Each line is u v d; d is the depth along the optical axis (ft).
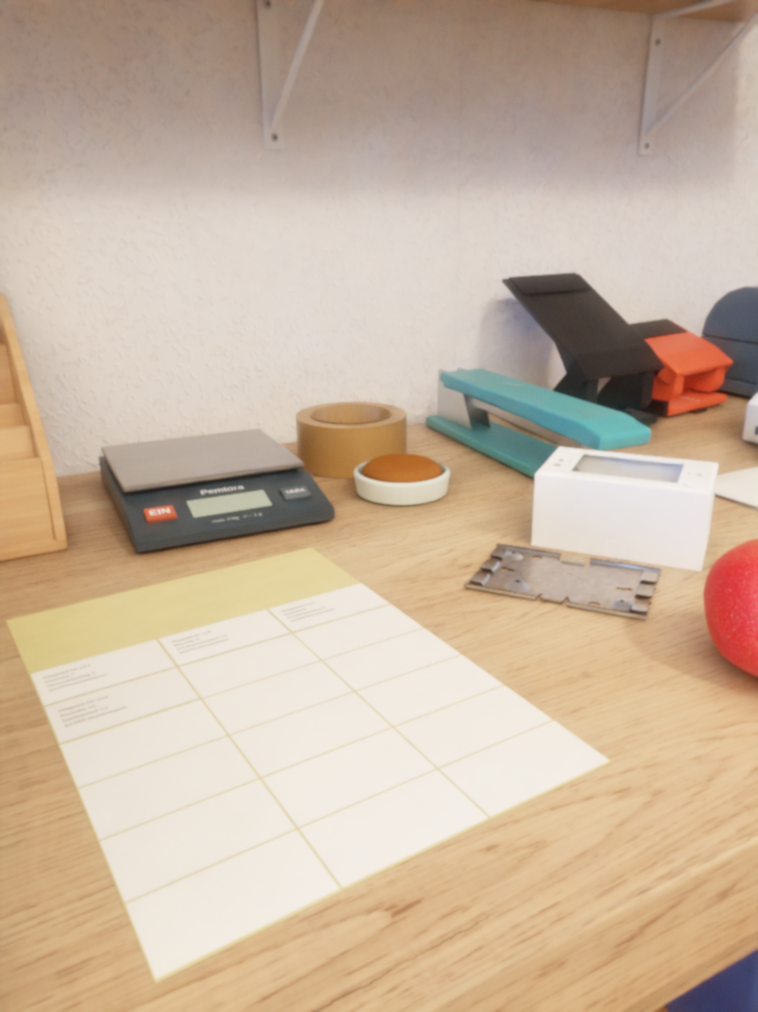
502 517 2.203
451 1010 0.888
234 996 0.886
